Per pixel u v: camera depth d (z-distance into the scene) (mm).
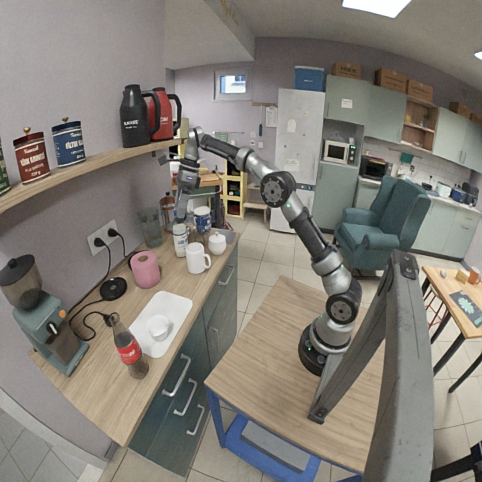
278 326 674
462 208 2008
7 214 367
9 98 291
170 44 1865
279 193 455
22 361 401
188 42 1874
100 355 492
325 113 2355
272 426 408
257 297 1991
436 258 2506
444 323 1205
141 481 692
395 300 144
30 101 360
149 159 997
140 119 699
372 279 2026
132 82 752
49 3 270
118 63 643
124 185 857
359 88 2071
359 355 242
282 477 687
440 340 1345
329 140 2651
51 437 435
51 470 543
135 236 984
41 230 491
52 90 420
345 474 725
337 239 2406
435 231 2332
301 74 2161
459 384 848
